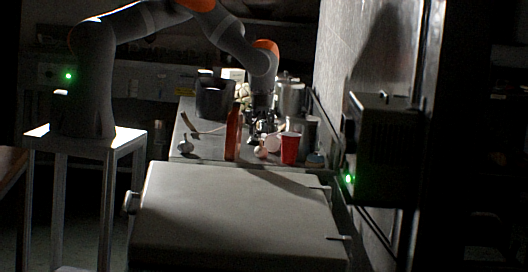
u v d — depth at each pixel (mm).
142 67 6457
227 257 3003
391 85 3150
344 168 2791
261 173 3938
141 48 6881
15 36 7051
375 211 3237
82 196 6688
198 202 3465
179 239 3058
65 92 4325
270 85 4359
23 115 6526
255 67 4294
